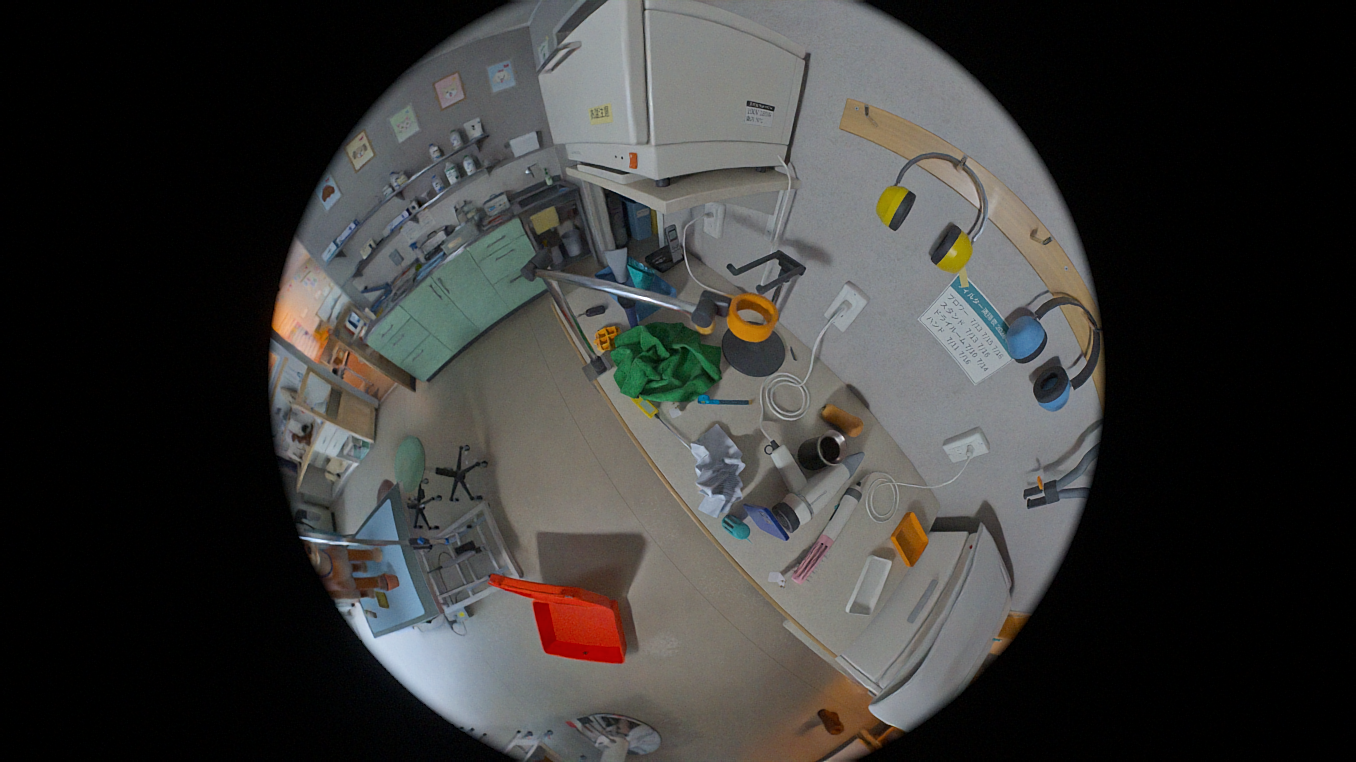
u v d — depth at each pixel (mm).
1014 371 171
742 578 978
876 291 402
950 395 335
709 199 303
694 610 891
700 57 116
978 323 221
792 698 497
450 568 804
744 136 256
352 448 877
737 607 894
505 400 1428
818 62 132
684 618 866
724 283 815
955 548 280
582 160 365
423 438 1227
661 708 508
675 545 1071
